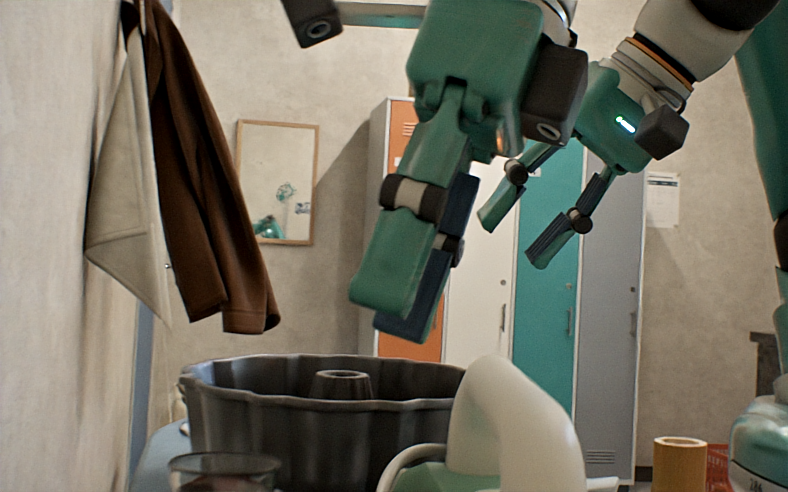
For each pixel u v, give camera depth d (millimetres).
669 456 491
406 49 4797
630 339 4443
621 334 4435
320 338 4685
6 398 1100
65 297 1500
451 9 408
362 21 453
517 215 4351
